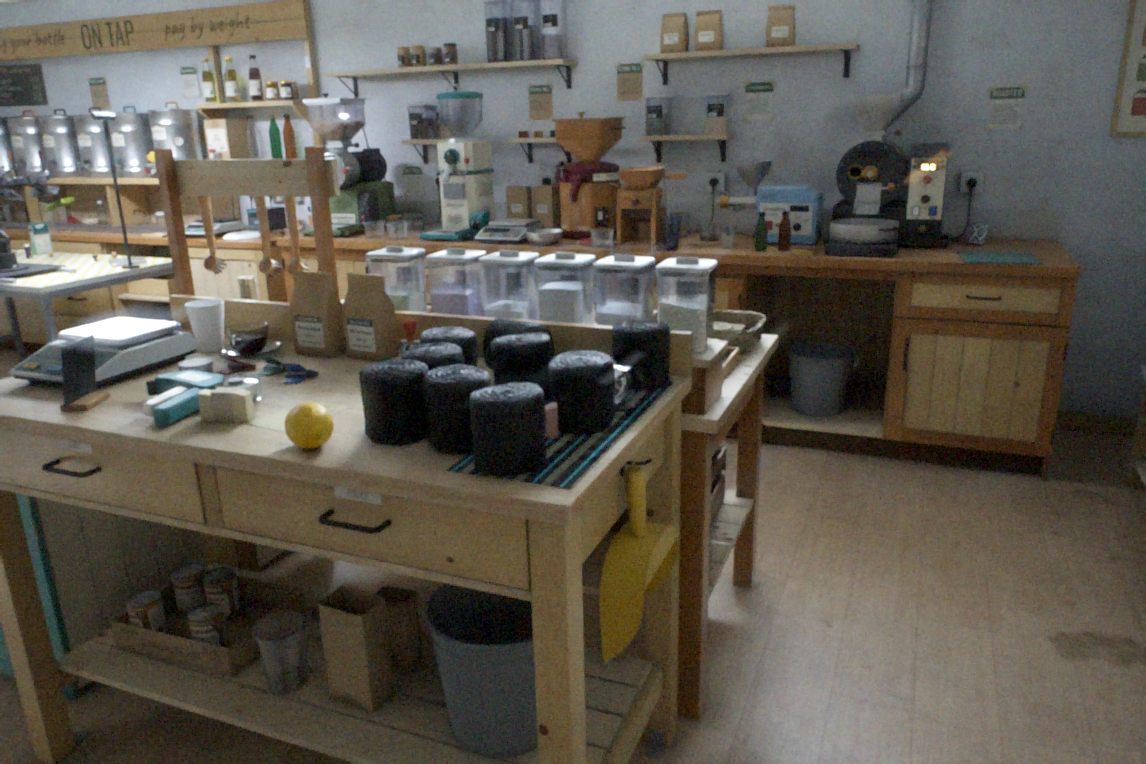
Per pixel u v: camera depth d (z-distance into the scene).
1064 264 3.040
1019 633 2.324
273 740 1.993
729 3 3.832
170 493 1.513
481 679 1.528
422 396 1.353
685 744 1.946
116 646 1.986
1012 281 3.099
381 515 1.333
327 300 1.890
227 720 1.740
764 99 3.888
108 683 1.869
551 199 4.122
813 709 2.049
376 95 4.663
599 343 1.763
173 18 4.957
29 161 5.450
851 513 3.043
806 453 3.590
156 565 2.352
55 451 1.607
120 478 1.555
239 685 1.832
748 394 2.307
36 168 5.471
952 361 3.263
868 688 2.118
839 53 3.716
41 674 1.885
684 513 1.878
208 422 1.518
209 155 4.939
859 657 2.239
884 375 4.019
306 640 1.986
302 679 1.846
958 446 3.338
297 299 1.919
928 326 3.255
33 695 1.881
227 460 1.386
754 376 2.111
